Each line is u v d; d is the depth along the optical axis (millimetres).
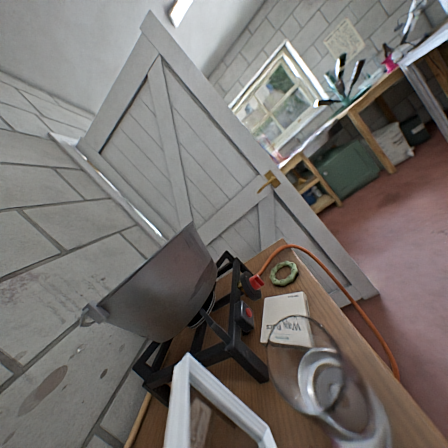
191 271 283
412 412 130
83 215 624
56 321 380
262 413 201
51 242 482
